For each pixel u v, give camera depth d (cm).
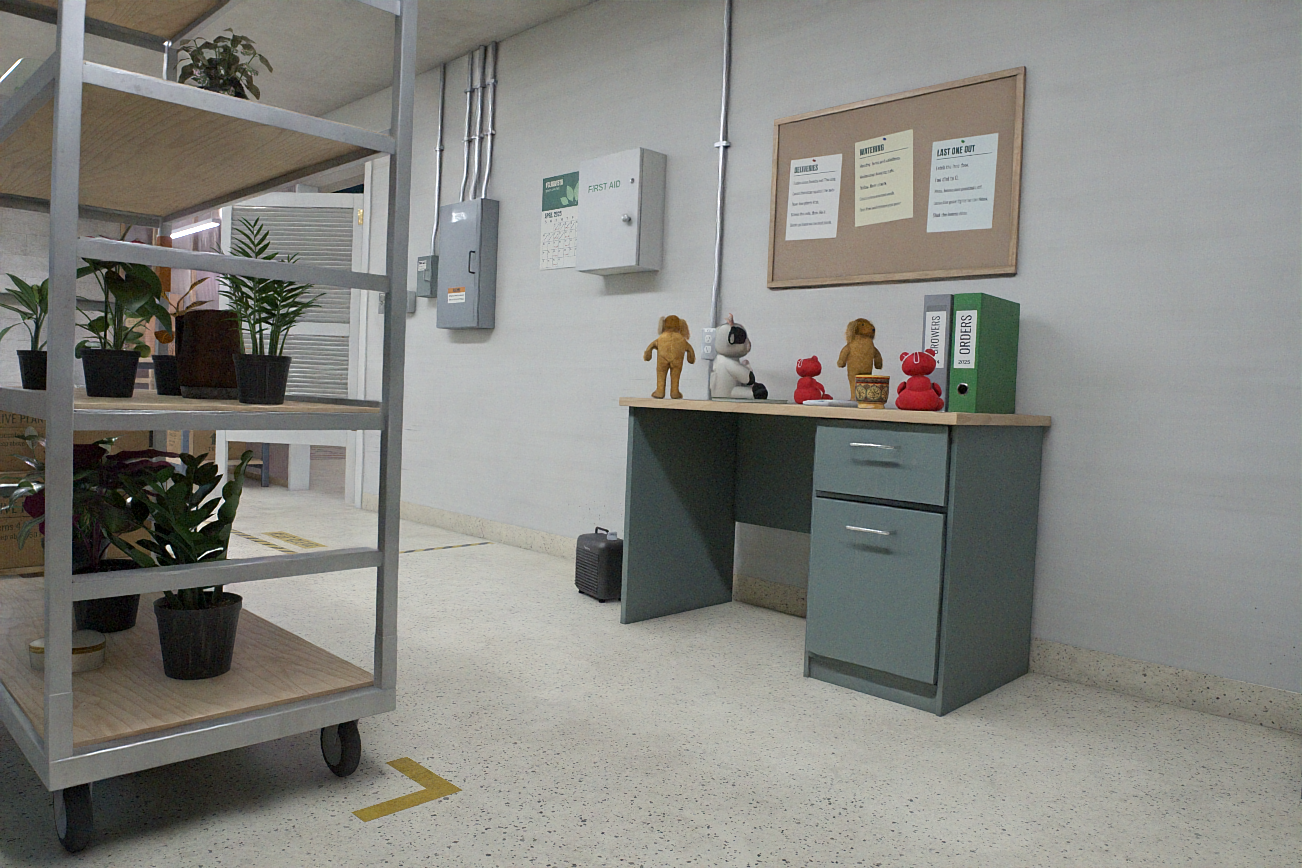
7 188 217.5
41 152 180.1
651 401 280.1
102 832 144.3
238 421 144.7
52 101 145.3
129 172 196.4
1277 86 214.8
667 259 358.6
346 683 164.7
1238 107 220.8
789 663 257.1
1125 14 239.2
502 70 436.0
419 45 447.6
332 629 271.8
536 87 417.3
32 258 846.7
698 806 164.9
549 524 410.2
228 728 144.9
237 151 175.2
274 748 181.9
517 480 426.8
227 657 166.4
